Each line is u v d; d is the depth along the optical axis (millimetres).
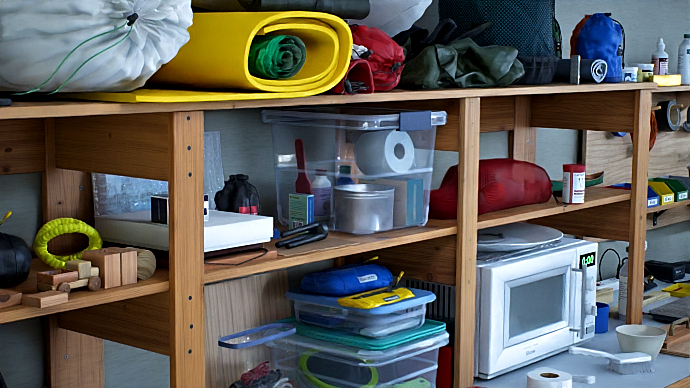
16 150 2362
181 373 2217
